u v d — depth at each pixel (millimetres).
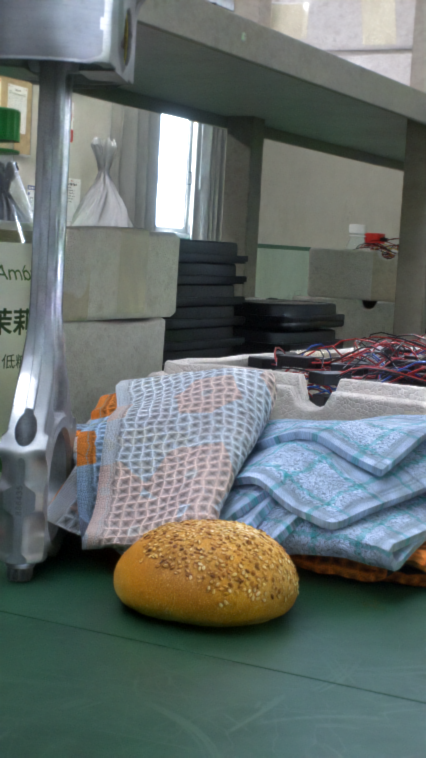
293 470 614
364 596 580
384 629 530
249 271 1813
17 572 571
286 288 12460
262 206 11825
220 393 658
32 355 585
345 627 530
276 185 12047
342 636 517
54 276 584
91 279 1023
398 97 1500
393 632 527
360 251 1939
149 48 1230
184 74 1398
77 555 628
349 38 1770
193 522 547
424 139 1668
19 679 446
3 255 639
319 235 13051
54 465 629
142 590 516
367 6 1754
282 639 509
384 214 14637
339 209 13452
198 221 10573
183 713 422
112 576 591
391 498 609
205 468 608
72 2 538
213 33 1094
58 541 611
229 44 1121
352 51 1778
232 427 636
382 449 629
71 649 482
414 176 1677
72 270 996
